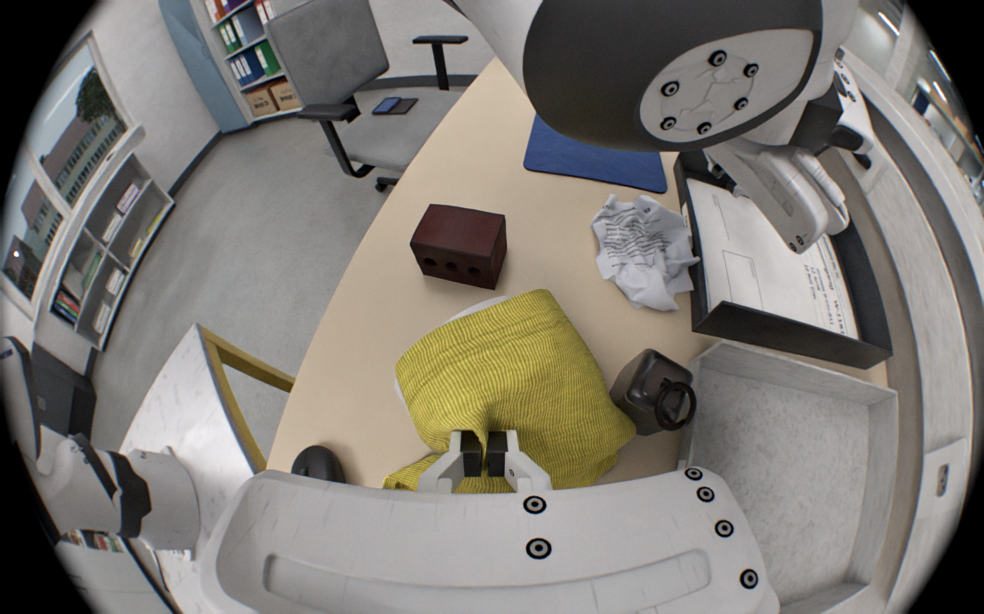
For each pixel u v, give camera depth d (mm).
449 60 1734
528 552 79
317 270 1242
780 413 222
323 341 286
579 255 315
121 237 1292
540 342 167
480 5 70
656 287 268
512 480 134
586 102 70
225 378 369
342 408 256
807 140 100
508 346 161
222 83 1500
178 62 1167
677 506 89
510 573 72
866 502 137
